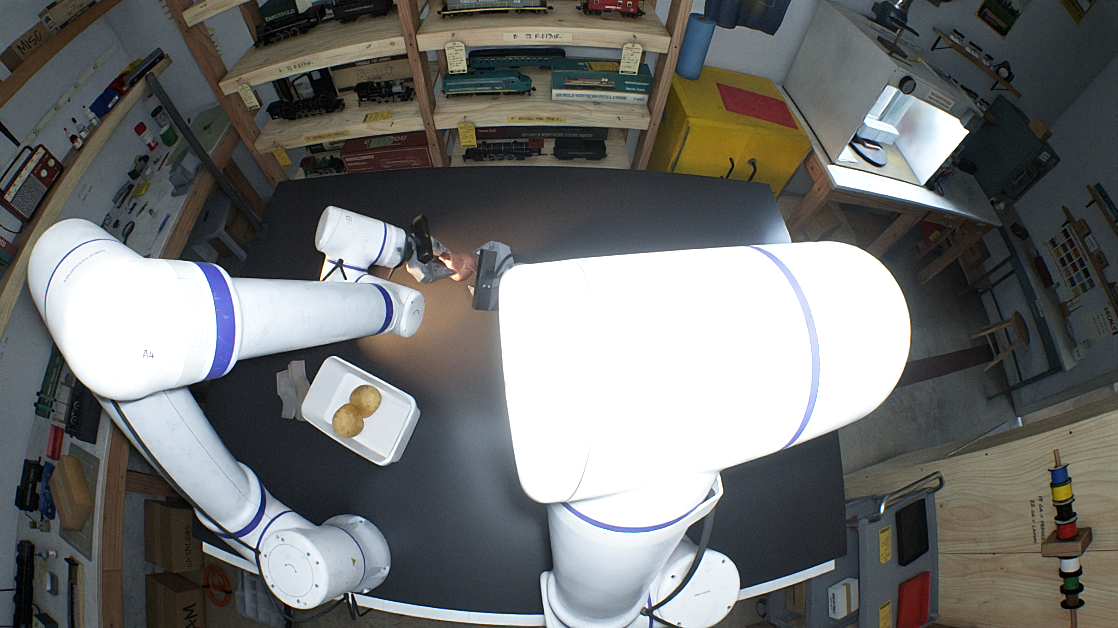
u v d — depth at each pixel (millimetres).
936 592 597
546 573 574
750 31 1309
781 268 184
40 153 531
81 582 373
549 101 1328
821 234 1832
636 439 155
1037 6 557
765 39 1331
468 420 895
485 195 1208
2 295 407
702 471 178
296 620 441
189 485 364
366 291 614
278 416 858
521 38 1025
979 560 510
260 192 2082
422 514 783
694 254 201
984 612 406
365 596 671
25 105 456
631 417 153
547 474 156
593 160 1658
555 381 153
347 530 666
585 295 172
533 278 183
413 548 742
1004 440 590
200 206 1166
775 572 710
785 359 160
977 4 751
